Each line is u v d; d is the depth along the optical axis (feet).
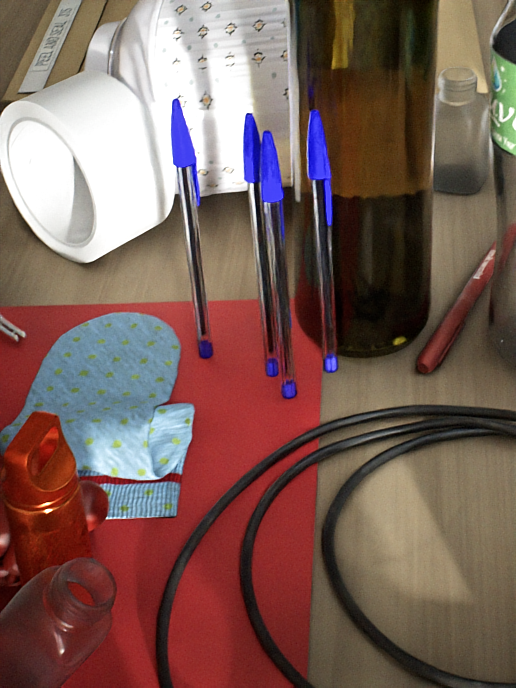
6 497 1.732
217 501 2.041
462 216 2.753
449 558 1.958
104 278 2.596
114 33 2.716
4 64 3.424
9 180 2.687
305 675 1.776
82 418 2.155
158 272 2.609
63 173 2.742
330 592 1.909
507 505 2.048
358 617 1.846
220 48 2.568
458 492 2.075
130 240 2.708
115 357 2.361
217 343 2.402
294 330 2.429
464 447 2.162
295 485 2.088
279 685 1.763
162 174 2.570
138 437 2.107
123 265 2.632
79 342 2.401
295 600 1.889
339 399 2.272
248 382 2.307
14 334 2.394
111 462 2.087
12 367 2.356
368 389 2.293
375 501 2.063
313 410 2.240
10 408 2.261
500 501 2.056
